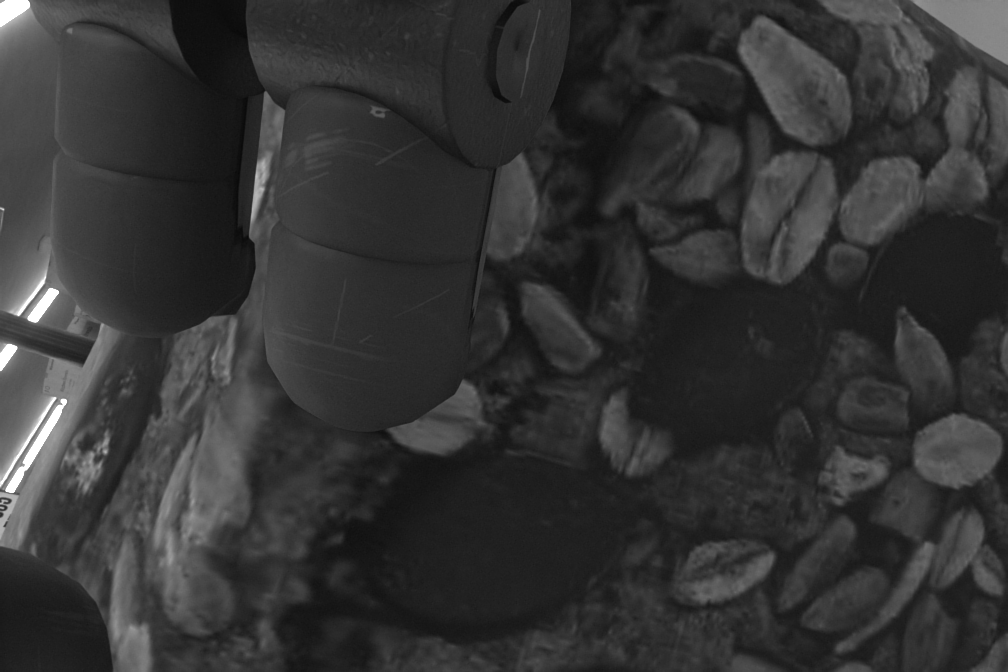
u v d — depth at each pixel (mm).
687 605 111
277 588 99
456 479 104
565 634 107
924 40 122
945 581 119
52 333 924
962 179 123
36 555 111
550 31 71
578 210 110
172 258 80
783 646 114
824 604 116
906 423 119
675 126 112
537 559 106
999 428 122
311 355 71
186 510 99
